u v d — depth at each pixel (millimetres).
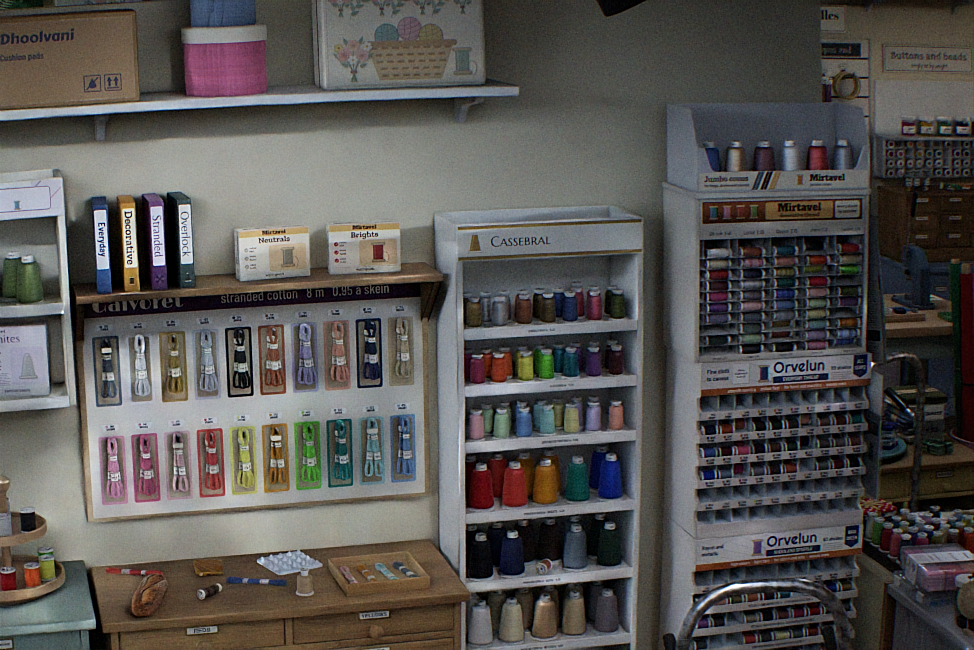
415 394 4624
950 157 8891
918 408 6123
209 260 4488
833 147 4353
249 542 4698
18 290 4302
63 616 4262
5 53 4045
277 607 4318
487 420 4545
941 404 6658
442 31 4186
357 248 4411
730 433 4453
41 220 4401
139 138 4385
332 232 4397
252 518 4682
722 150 4460
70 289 4464
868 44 8751
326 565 4587
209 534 4679
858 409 4529
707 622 4593
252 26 4117
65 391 4430
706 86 4521
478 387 4438
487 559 4584
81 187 4400
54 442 4563
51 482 4590
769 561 4559
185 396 4551
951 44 8826
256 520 4684
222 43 4106
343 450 4595
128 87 4101
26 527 4339
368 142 4457
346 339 4563
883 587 4636
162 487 4607
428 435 4659
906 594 4442
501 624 4664
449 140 4480
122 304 4469
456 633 4399
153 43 4326
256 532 4693
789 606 4628
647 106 4517
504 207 4544
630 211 4587
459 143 4485
